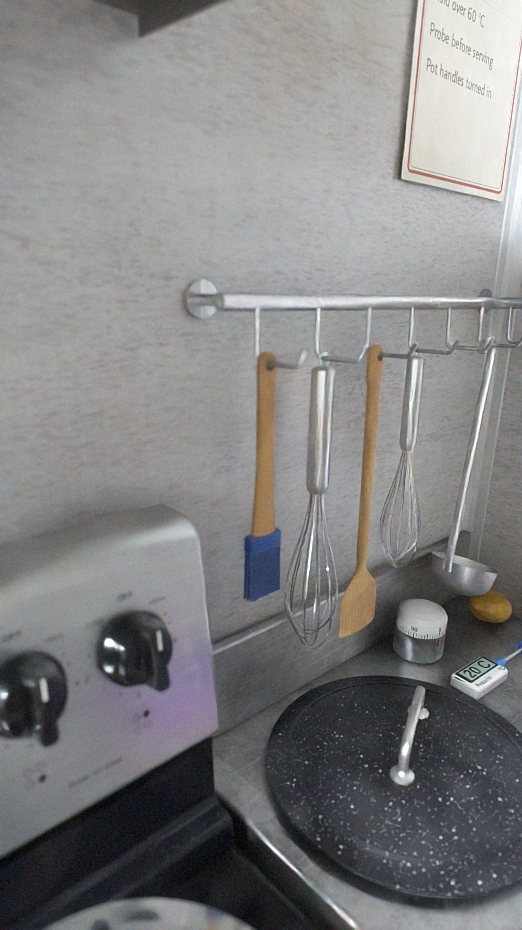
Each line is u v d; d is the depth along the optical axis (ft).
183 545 1.498
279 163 1.743
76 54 1.309
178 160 1.528
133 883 1.464
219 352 1.757
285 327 1.909
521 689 2.369
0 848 1.234
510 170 2.569
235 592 2.040
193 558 1.518
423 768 1.816
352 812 1.708
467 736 1.962
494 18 2.223
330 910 1.534
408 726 1.813
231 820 1.655
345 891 1.559
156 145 1.480
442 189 2.285
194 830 1.605
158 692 1.469
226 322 1.749
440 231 2.339
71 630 1.312
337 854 1.618
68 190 1.364
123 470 1.633
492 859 1.609
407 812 1.691
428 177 2.182
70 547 1.348
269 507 1.710
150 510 1.569
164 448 1.706
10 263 1.318
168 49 1.443
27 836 1.270
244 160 1.661
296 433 2.058
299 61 1.707
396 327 2.294
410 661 2.515
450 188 2.285
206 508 1.865
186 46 1.472
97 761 1.369
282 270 1.846
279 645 2.171
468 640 2.681
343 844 1.640
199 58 1.502
